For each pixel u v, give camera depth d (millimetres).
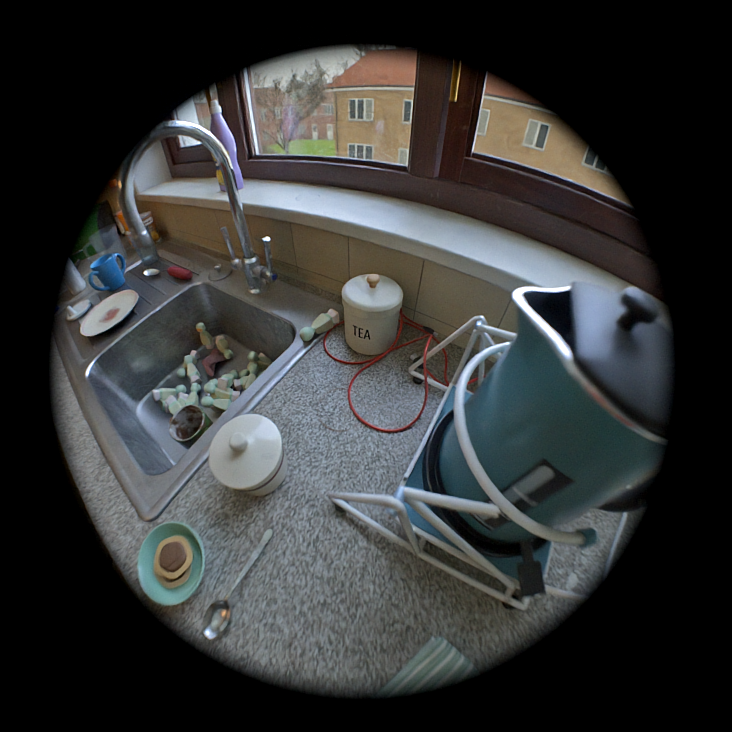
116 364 495
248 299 556
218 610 220
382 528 277
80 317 551
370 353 452
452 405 341
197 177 793
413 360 439
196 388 589
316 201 496
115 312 541
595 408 100
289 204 489
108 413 379
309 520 293
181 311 607
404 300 484
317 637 214
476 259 349
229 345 706
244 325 628
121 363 506
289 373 431
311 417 381
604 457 104
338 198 508
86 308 562
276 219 501
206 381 626
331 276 547
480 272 354
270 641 208
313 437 361
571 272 350
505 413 158
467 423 210
